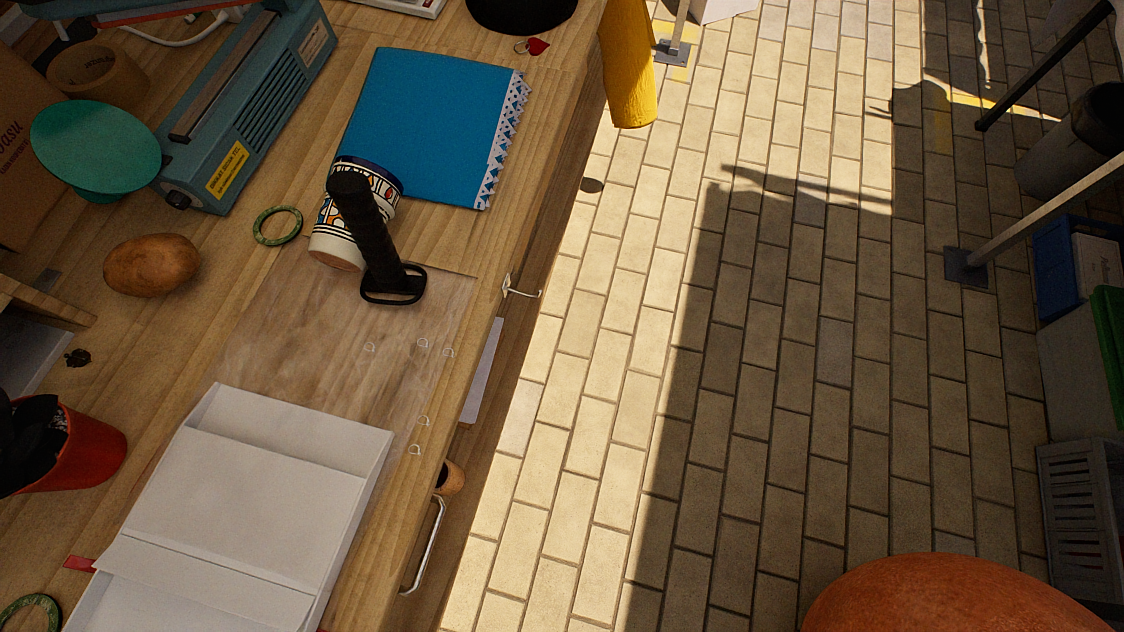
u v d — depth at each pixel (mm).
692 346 1358
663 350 1353
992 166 1609
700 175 1591
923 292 1427
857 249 1488
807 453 1250
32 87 585
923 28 1867
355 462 501
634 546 1159
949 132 1666
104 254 604
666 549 1157
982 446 1255
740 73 1770
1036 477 1226
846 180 1584
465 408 1058
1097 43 1840
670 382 1317
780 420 1278
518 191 644
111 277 532
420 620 947
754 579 1138
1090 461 1105
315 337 562
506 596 1122
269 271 595
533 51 741
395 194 585
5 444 419
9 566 469
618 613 1106
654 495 1209
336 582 465
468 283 590
